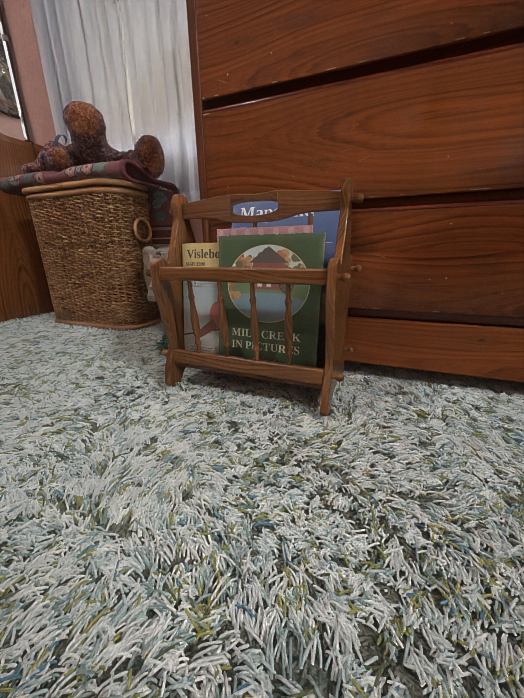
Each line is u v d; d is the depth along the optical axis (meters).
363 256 0.694
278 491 0.433
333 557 0.341
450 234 0.619
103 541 0.359
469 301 0.641
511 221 0.576
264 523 0.374
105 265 1.159
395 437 0.536
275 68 0.650
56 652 0.260
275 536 0.361
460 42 0.534
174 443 0.529
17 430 0.577
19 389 0.752
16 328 1.330
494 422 0.573
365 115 0.614
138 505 0.409
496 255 0.600
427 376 0.784
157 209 1.283
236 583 0.311
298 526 0.375
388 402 0.649
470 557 0.333
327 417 0.610
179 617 0.280
